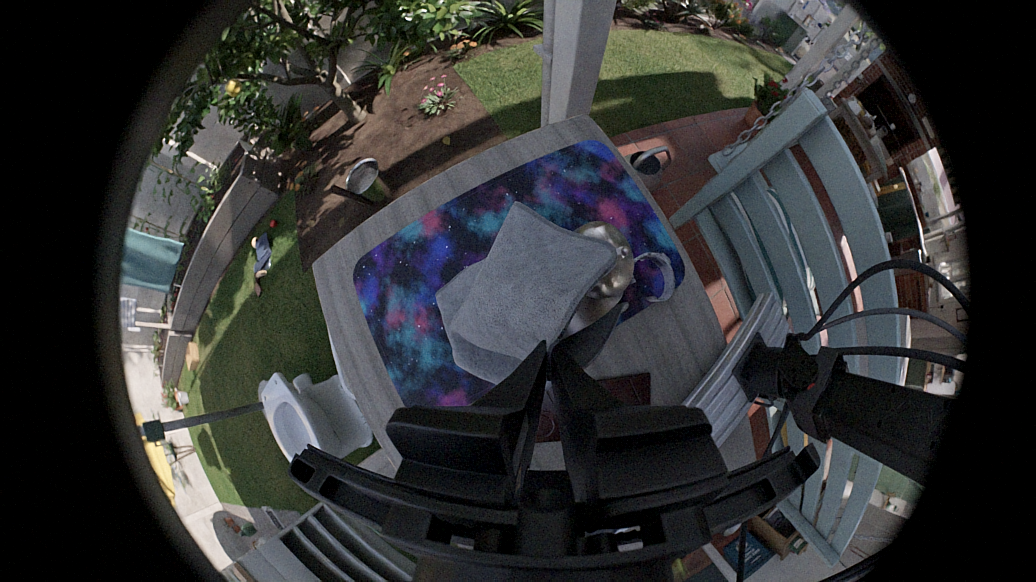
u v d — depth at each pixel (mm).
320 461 50
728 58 1275
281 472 905
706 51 1282
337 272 293
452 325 240
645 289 282
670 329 278
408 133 1147
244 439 908
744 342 244
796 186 218
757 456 892
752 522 793
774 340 242
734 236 450
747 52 1350
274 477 893
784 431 445
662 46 1259
